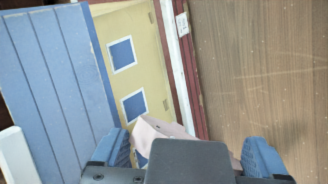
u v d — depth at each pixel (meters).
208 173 0.117
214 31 0.371
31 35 0.294
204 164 0.122
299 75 0.327
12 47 0.302
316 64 0.313
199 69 0.407
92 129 0.322
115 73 0.336
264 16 0.326
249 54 0.353
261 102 0.367
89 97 0.309
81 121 0.321
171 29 0.360
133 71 0.354
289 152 0.370
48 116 0.324
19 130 0.331
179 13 0.369
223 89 0.394
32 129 0.333
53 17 0.284
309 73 0.320
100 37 0.318
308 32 0.306
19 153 0.334
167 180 0.112
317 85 0.320
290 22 0.313
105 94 0.305
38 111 0.323
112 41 0.329
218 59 0.382
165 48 0.382
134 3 0.347
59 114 0.321
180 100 0.394
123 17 0.337
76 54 0.294
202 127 0.425
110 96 0.309
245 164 0.204
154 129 0.199
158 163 0.122
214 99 0.410
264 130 0.379
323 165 0.350
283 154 0.376
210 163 0.122
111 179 0.148
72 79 0.304
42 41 0.295
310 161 0.357
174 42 0.365
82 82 0.304
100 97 0.307
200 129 0.423
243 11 0.339
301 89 0.331
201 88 0.417
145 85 0.370
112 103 0.312
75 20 0.282
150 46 0.369
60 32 0.288
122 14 0.335
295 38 0.315
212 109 0.419
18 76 0.312
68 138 0.331
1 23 0.294
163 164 0.121
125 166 0.206
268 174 0.166
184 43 0.381
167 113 0.403
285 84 0.340
